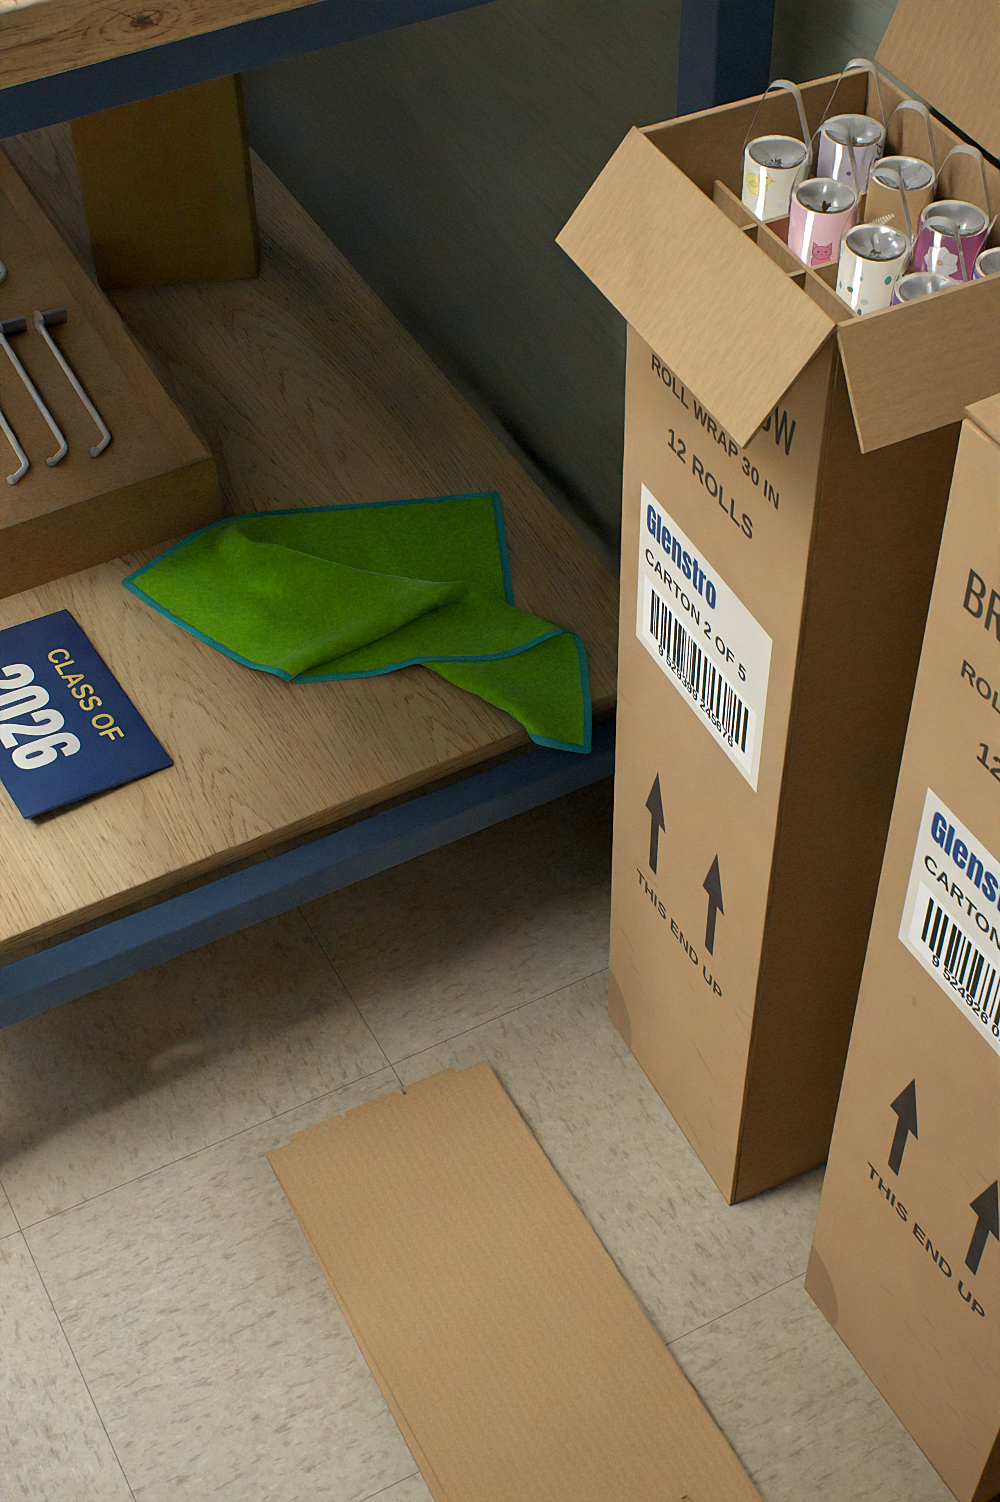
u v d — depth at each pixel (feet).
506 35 5.147
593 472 5.673
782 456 3.344
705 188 3.577
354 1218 4.891
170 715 5.187
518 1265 4.798
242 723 5.163
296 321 6.312
